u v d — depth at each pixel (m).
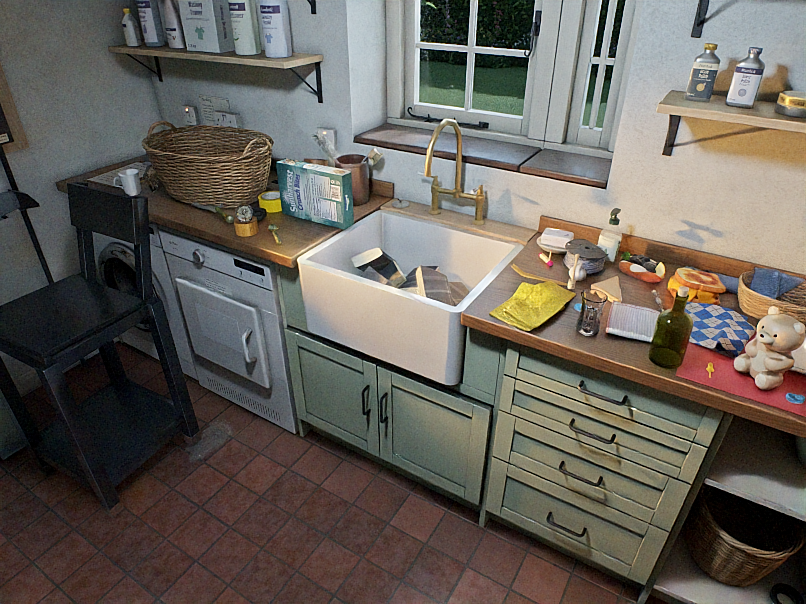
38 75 2.200
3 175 2.197
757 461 1.396
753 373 1.218
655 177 1.632
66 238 2.506
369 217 2.041
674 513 1.432
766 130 1.423
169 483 2.107
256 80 2.293
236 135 2.292
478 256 1.940
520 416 1.566
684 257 1.678
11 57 2.095
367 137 2.137
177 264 2.185
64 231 2.488
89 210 1.888
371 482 2.120
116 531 1.921
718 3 1.350
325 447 2.272
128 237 1.829
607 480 1.512
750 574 1.526
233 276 2.007
